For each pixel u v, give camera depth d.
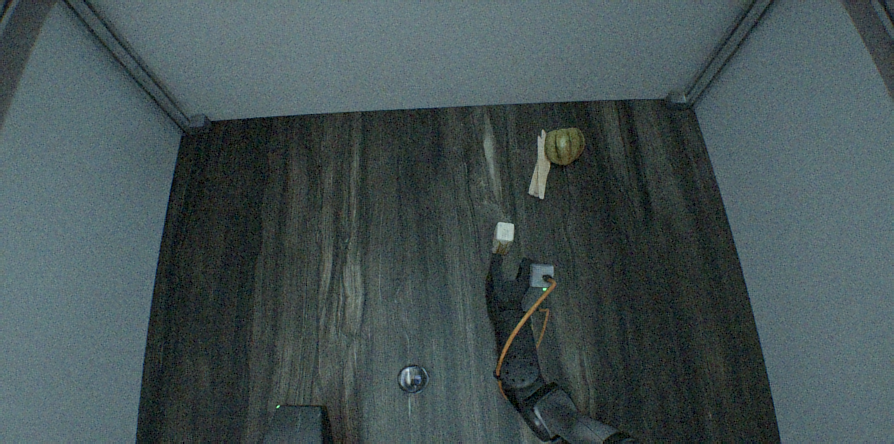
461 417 0.879
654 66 1.042
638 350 0.928
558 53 0.987
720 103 1.039
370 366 0.914
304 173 1.077
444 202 1.051
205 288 0.970
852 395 0.671
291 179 1.071
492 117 1.141
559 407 0.609
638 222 1.036
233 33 0.862
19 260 0.606
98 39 0.782
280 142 1.109
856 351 0.668
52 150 0.686
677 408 0.884
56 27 0.682
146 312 0.934
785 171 0.837
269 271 0.986
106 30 0.774
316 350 0.924
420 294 0.970
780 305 0.866
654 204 1.054
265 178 1.072
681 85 1.116
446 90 1.088
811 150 0.763
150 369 0.902
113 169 0.851
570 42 0.956
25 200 0.624
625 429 0.870
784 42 0.803
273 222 1.030
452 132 1.123
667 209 1.049
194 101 1.050
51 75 0.679
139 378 0.886
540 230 1.027
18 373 0.577
